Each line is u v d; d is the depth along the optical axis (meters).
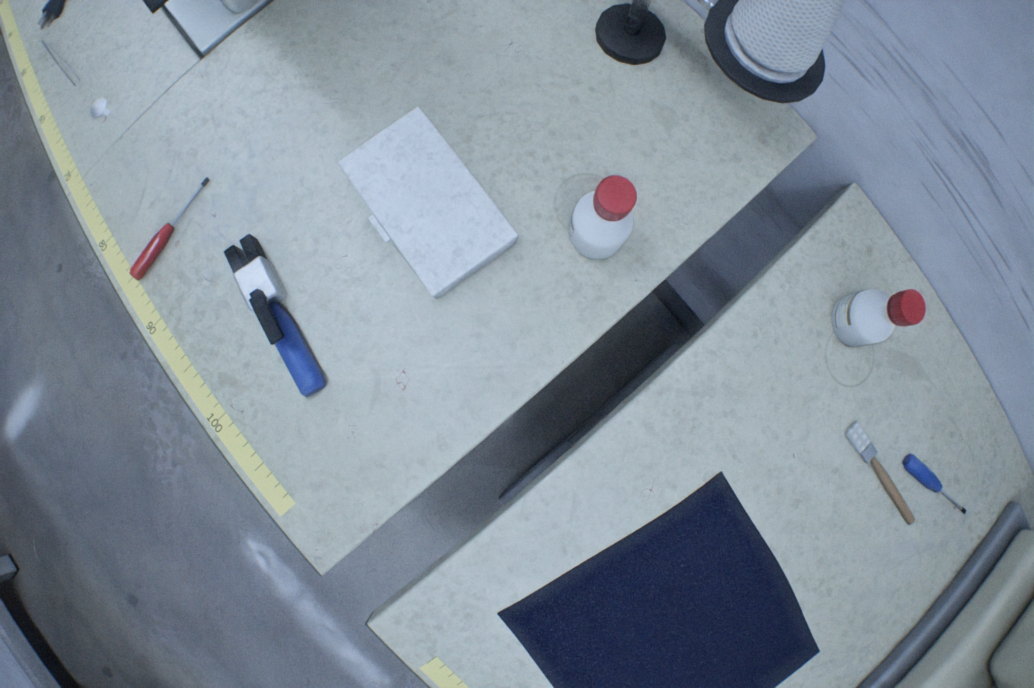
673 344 1.170
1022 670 0.318
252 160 0.473
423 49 0.481
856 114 0.418
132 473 1.187
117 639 1.155
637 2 0.422
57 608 1.155
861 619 0.449
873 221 0.475
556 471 0.458
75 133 0.475
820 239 0.473
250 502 1.187
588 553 0.453
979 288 0.412
